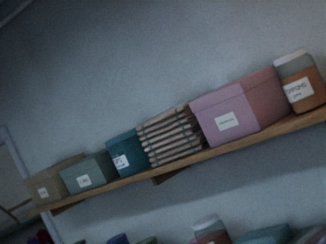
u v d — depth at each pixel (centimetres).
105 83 250.8
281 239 204.3
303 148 199.4
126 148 229.6
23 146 306.0
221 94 189.1
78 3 245.3
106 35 241.1
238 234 231.0
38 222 514.3
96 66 250.9
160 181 225.6
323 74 185.8
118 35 236.8
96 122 262.8
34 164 304.9
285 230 206.1
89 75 255.6
